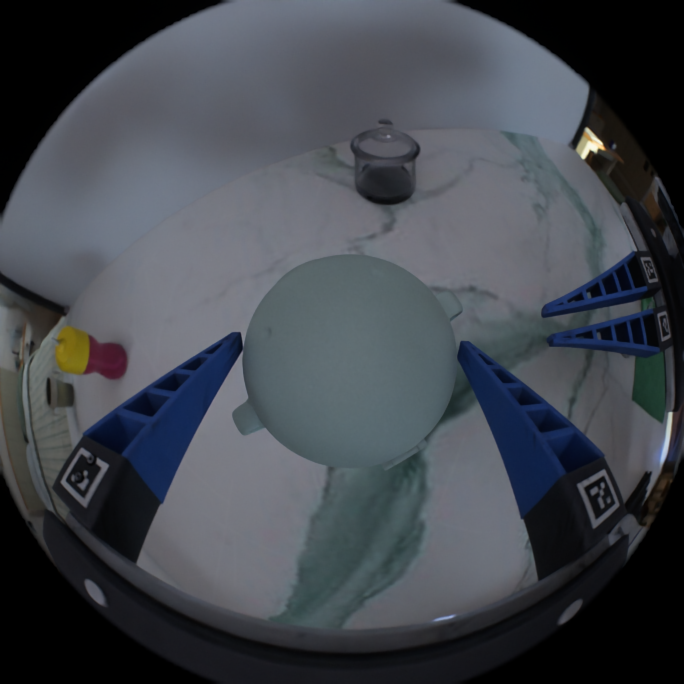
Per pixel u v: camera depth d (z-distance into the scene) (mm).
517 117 331
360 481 296
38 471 596
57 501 582
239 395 336
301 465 309
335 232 368
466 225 347
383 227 361
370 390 83
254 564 281
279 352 88
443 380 90
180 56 100
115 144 193
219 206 414
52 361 730
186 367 78
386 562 265
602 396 261
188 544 295
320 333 86
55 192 157
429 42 161
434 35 137
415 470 291
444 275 336
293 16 93
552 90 166
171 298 385
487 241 338
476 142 387
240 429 117
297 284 96
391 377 83
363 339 84
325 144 412
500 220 343
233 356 100
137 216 381
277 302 95
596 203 327
